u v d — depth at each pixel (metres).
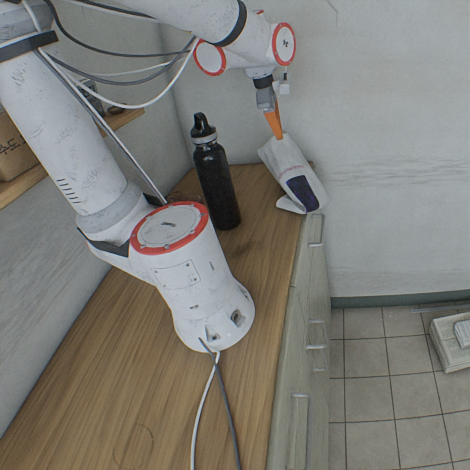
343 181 1.054
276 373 0.405
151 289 0.510
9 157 0.244
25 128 0.223
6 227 0.300
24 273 0.327
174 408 0.331
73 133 0.266
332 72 0.832
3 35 0.163
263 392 0.371
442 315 1.449
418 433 0.970
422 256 1.299
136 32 0.593
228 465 0.280
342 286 1.385
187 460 0.276
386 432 0.977
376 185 1.072
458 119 0.940
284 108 0.885
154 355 0.396
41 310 0.351
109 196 0.333
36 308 0.341
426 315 1.452
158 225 0.350
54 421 0.270
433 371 1.195
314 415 0.648
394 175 1.052
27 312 0.322
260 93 0.631
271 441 0.322
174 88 0.806
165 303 0.486
